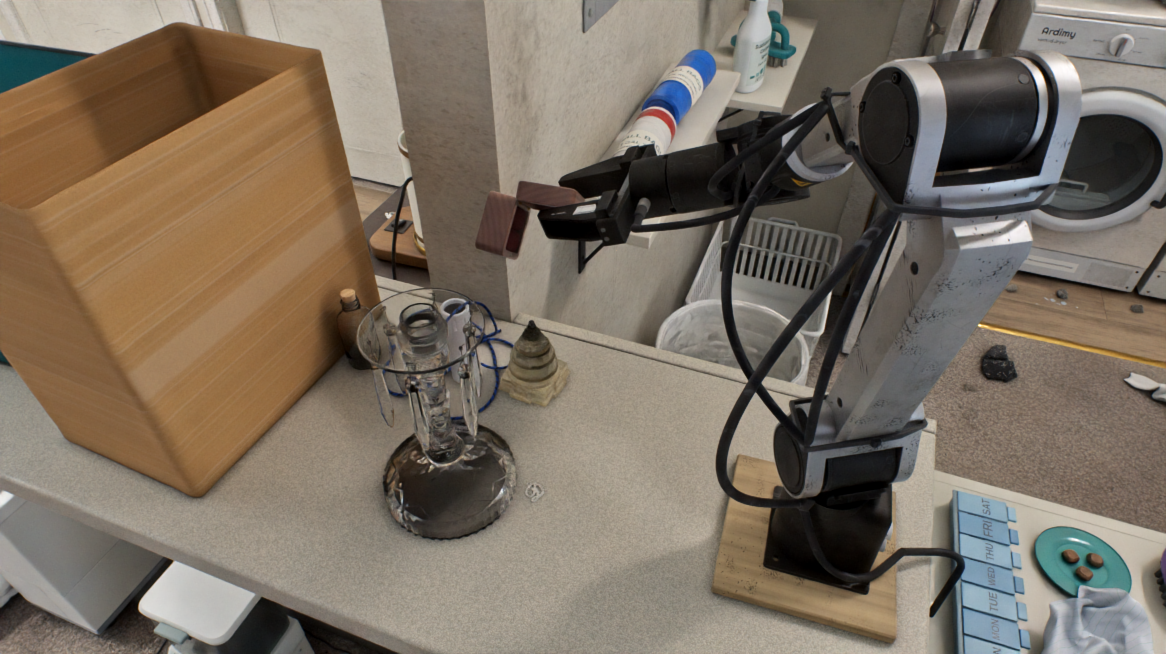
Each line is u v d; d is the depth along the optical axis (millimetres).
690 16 1411
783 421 522
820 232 2202
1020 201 395
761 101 1514
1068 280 2465
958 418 2010
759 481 718
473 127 747
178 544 679
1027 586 757
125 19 2800
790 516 626
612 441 770
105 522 706
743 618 627
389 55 2503
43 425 785
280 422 788
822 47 1952
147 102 750
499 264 857
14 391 822
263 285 713
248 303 701
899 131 383
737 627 621
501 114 744
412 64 726
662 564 664
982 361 2176
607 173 736
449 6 671
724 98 1248
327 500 715
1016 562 748
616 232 653
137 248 576
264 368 747
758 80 1540
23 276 560
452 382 833
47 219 505
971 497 806
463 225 839
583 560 667
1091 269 2384
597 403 810
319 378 835
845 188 2178
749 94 1539
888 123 391
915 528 693
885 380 475
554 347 876
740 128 639
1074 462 1900
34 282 558
